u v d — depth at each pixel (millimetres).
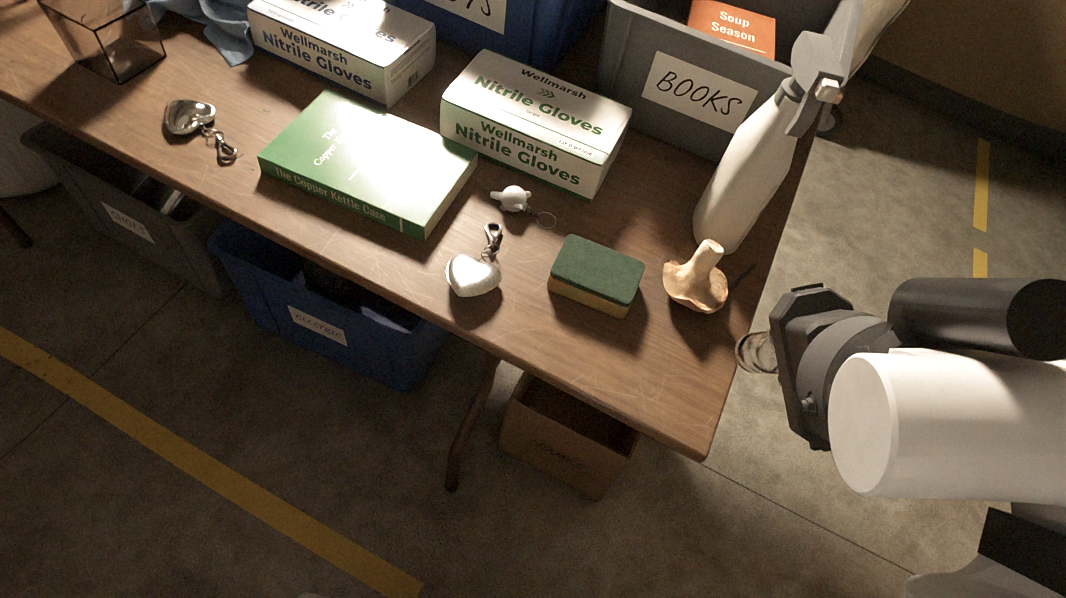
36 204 1538
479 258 692
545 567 1241
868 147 2170
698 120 795
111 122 725
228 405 1329
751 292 722
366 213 694
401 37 786
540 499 1314
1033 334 248
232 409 1326
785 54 1000
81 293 1421
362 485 1277
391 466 1307
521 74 781
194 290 1470
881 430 261
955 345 300
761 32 894
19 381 1288
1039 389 256
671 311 690
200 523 1191
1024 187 2188
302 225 681
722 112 770
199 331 1414
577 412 1431
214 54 816
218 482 1238
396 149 731
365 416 1359
